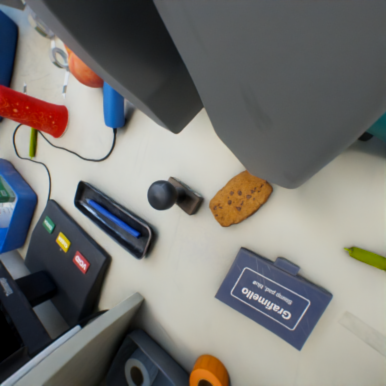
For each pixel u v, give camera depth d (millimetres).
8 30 453
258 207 200
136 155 282
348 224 171
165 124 72
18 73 471
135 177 281
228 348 216
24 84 456
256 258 196
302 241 189
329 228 178
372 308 162
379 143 163
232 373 213
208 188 235
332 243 177
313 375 180
